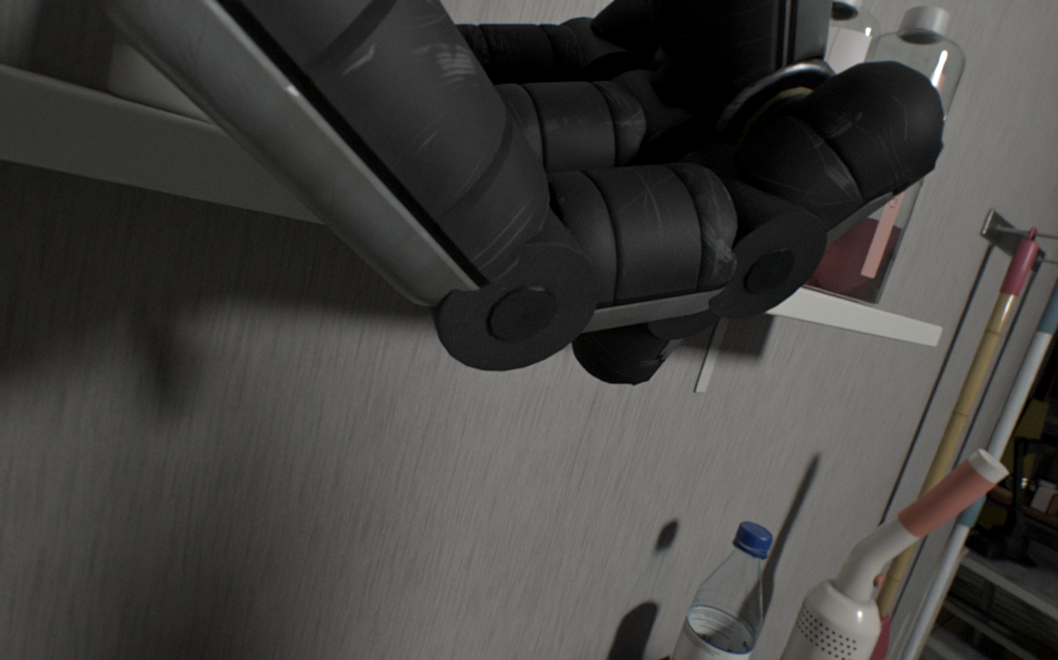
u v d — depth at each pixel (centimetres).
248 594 35.8
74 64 24.1
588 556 55.8
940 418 110.6
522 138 7.5
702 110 11.2
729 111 10.8
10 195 24.1
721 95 10.9
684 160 10.3
